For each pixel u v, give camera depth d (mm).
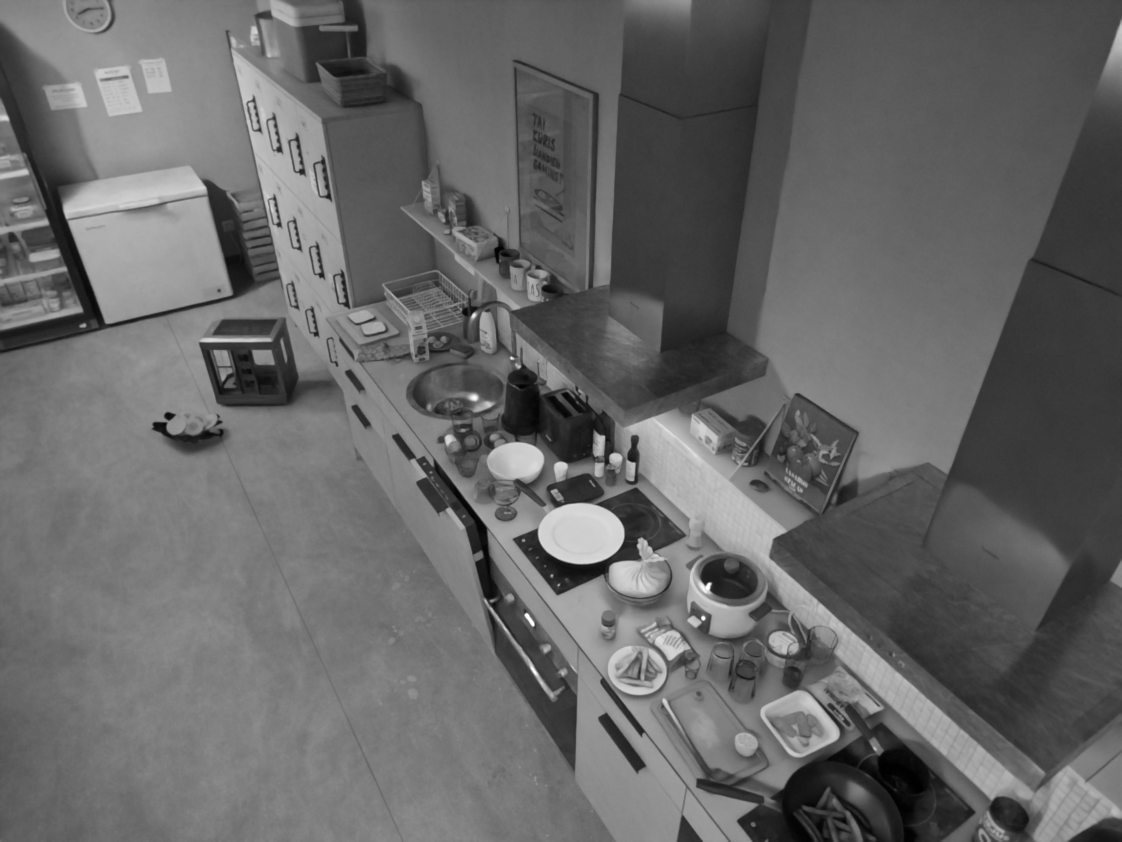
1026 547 1420
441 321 3901
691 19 1737
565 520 2701
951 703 1359
